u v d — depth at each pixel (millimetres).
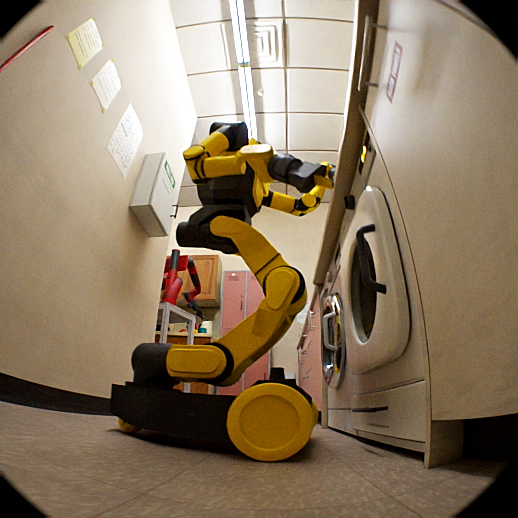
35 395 792
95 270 1341
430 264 418
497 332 234
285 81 2769
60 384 964
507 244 224
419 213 452
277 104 3047
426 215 426
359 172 875
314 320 2060
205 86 2835
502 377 209
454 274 343
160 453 569
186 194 4490
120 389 846
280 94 2921
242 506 265
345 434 1031
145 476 352
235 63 2578
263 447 592
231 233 1134
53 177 988
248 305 3576
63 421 690
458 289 331
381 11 410
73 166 1120
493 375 227
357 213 816
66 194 1090
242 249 1111
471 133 265
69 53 896
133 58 1517
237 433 610
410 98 415
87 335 1228
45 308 947
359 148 878
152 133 1997
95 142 1278
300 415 602
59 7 689
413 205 474
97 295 1349
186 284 3792
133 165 1737
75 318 1147
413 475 304
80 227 1211
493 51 166
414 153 444
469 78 233
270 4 1949
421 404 419
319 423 1855
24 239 839
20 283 813
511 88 164
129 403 798
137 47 1534
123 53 1377
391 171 566
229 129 1159
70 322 1106
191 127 3015
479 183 269
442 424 346
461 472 240
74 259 1165
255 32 2242
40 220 928
